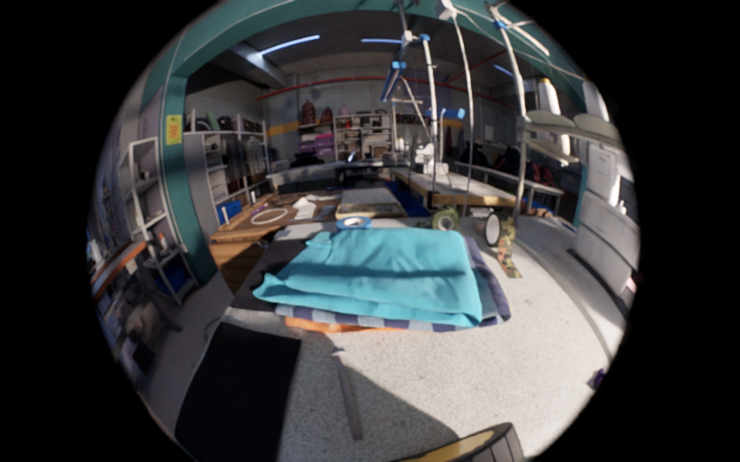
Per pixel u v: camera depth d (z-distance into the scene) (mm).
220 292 1214
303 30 1209
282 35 1188
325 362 137
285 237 380
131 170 344
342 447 63
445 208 333
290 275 202
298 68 2550
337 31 1403
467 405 81
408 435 70
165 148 644
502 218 251
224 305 1085
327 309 164
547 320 121
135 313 378
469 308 124
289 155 3761
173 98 476
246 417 69
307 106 3166
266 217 589
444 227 349
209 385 82
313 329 169
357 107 3444
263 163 3183
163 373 330
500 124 3356
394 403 98
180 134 773
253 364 122
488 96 2985
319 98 3287
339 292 165
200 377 84
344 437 72
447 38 1318
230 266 506
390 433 74
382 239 279
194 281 1208
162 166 694
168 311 850
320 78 3012
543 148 256
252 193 697
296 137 3566
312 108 3215
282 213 611
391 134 3493
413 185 930
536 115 165
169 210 887
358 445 65
